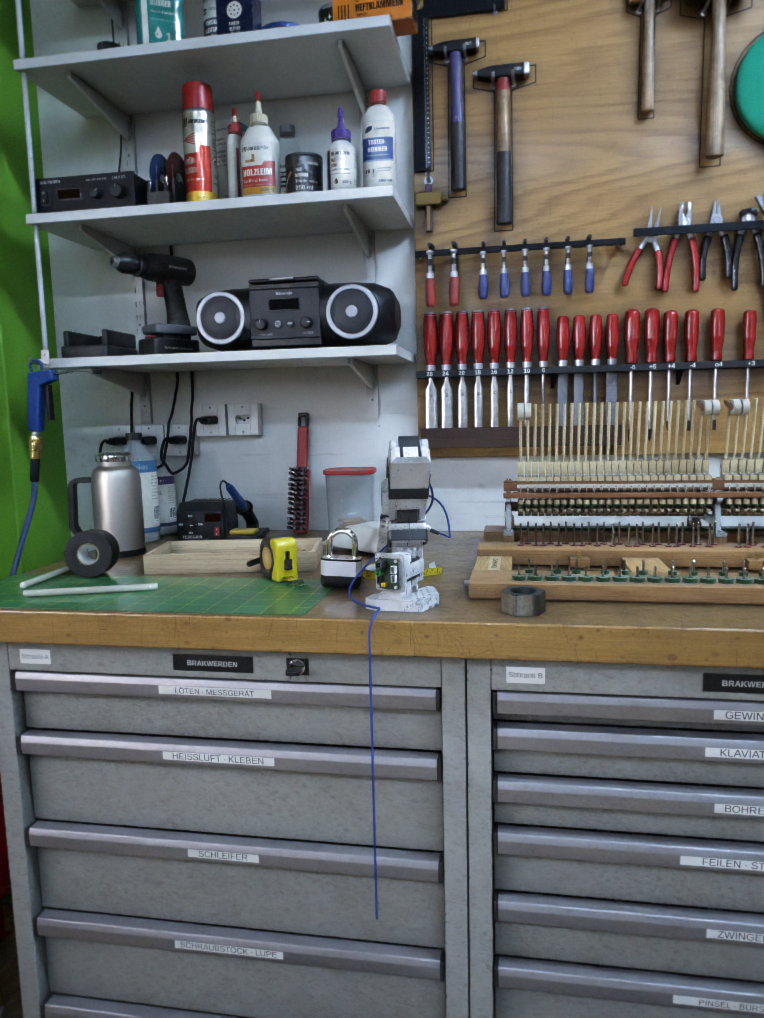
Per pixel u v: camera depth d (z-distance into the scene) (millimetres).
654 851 982
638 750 968
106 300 1802
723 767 975
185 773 1117
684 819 993
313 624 1000
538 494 1356
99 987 1194
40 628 1075
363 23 1360
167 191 1501
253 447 1784
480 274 1557
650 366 1540
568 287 1526
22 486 1714
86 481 1488
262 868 1115
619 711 966
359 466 1744
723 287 1539
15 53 1691
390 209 1483
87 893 1176
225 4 1428
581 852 999
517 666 982
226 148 1506
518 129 1570
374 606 1000
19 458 1703
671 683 950
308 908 1109
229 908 1133
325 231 1646
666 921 991
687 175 1524
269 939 1111
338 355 1447
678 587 1021
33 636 1079
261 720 1084
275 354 1469
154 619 1041
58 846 1146
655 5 1493
